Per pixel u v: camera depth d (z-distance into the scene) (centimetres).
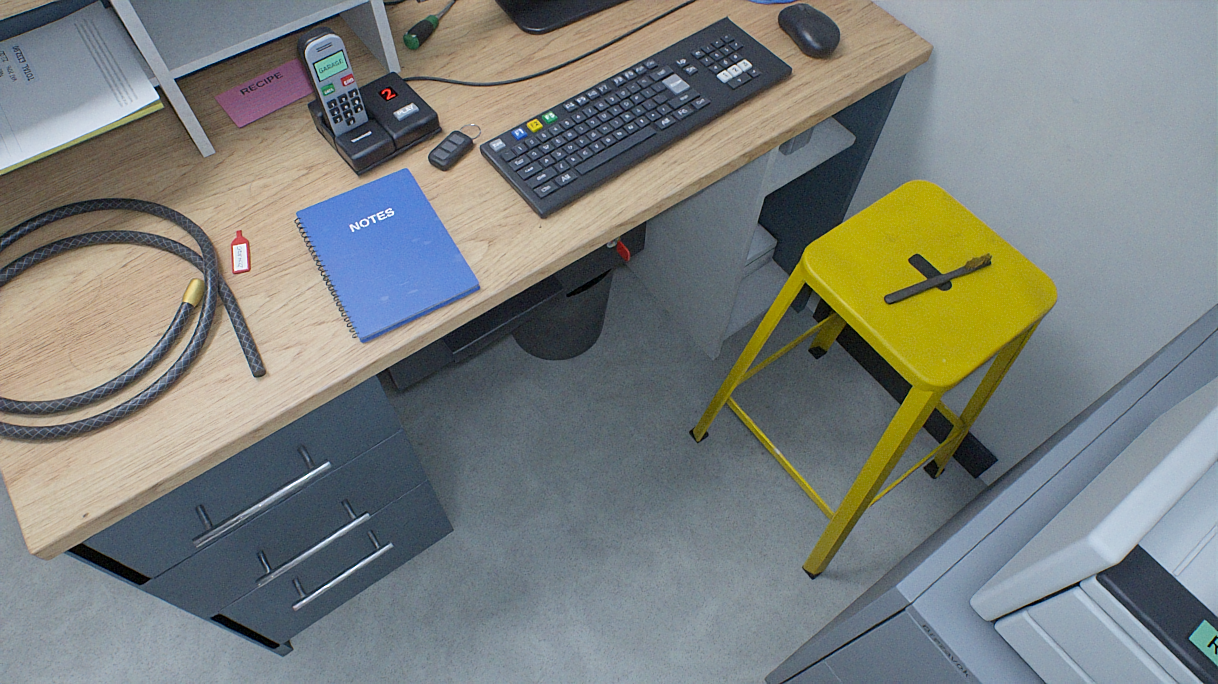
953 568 81.1
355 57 112.0
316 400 85.4
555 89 109.5
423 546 143.5
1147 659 60.9
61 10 93.9
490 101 108.0
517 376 171.6
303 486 101.9
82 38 92.1
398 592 147.3
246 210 97.2
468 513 155.5
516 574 149.5
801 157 133.8
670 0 120.2
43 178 99.2
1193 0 86.5
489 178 100.7
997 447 152.3
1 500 154.7
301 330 88.4
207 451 80.7
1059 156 109.8
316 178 100.1
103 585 146.7
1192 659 57.4
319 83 92.5
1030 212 118.6
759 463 162.3
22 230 93.4
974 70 114.1
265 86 108.3
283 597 122.7
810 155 134.0
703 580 149.7
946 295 106.2
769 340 177.8
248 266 92.4
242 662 140.4
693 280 162.3
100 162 100.7
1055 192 113.3
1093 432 89.5
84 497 77.9
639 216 99.3
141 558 91.2
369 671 140.1
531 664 141.3
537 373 172.1
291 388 84.6
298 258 93.6
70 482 78.6
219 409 83.1
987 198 123.9
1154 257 105.7
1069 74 102.6
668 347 176.2
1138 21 92.3
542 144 101.8
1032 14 102.6
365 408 97.4
